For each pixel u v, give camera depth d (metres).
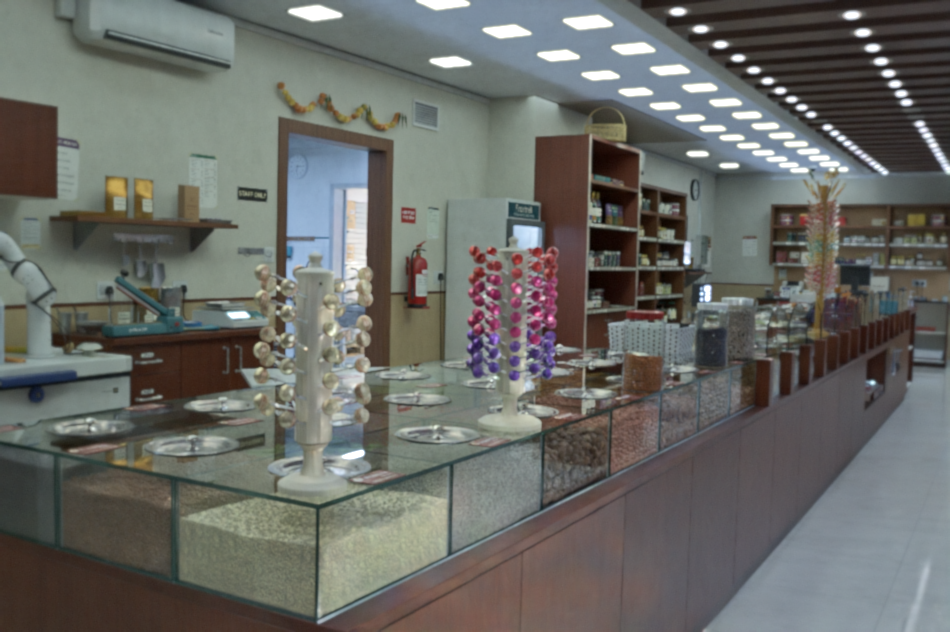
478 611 1.834
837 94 6.778
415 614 1.637
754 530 3.835
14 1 4.263
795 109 7.666
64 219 4.429
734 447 3.478
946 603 3.624
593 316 8.011
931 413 8.504
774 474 4.108
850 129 8.545
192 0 5.126
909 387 10.373
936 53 5.386
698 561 3.147
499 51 6.262
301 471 1.579
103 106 4.724
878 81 6.265
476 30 5.698
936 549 4.335
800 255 13.565
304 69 6.032
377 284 6.925
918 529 4.671
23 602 1.894
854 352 6.164
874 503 5.185
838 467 5.693
